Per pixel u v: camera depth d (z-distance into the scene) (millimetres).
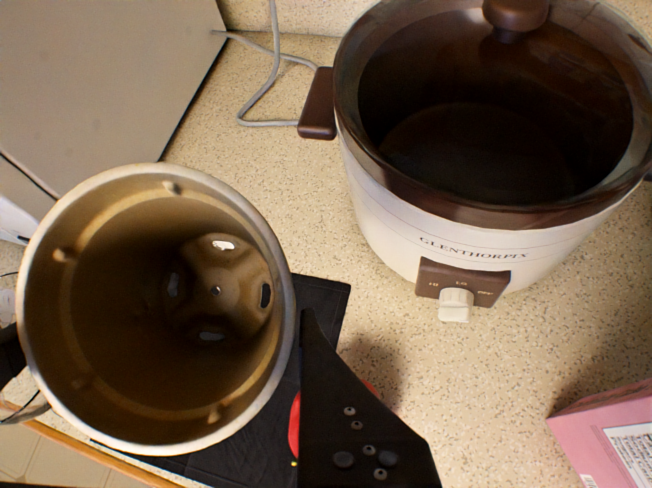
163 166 131
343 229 469
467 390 381
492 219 254
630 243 417
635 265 406
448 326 408
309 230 474
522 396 371
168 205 160
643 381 262
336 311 429
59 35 353
